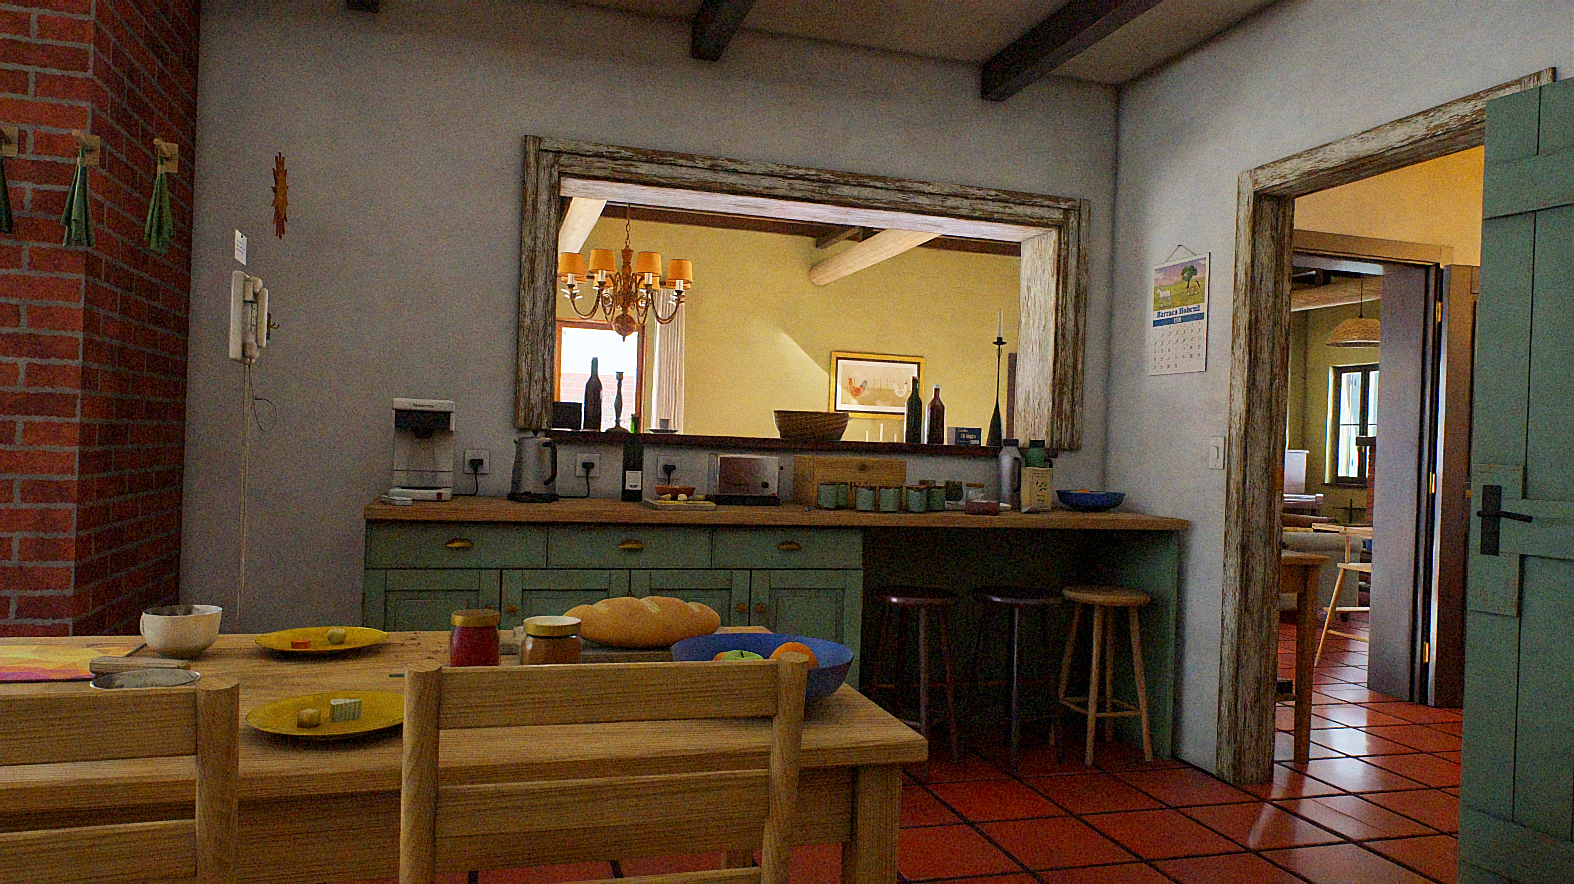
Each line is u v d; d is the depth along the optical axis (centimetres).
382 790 114.2
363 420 359.9
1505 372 252.8
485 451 370.6
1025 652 431.8
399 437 344.5
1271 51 357.3
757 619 341.4
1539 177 245.7
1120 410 434.2
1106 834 309.9
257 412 350.5
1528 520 240.2
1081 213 434.7
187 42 331.0
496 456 372.5
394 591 310.5
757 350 1009.0
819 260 1025.8
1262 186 357.2
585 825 108.2
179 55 323.0
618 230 969.9
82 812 109.8
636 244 974.8
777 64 400.3
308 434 355.0
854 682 351.2
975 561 424.9
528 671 104.6
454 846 120.4
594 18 380.6
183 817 112.5
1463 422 486.5
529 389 372.3
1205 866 287.6
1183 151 400.7
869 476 378.4
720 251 997.6
